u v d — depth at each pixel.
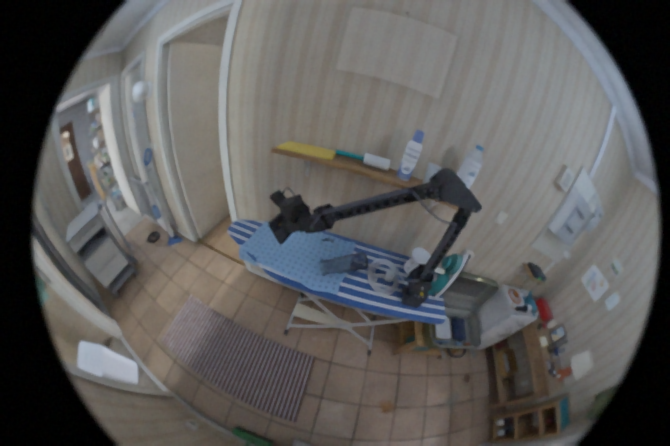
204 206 1.532
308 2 0.293
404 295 0.696
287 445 0.514
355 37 0.395
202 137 1.170
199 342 0.872
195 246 1.519
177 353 0.708
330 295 0.658
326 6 0.308
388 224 0.886
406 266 0.865
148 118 0.660
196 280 1.253
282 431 0.594
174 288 1.090
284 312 1.336
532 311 0.748
